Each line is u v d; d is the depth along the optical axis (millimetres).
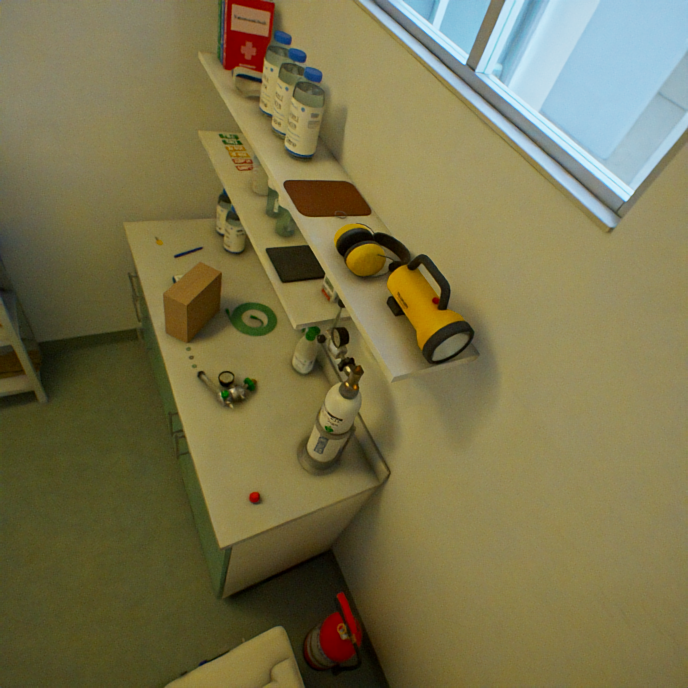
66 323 2249
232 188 1559
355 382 1151
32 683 1574
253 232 1444
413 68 987
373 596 1759
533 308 839
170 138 1783
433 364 917
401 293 925
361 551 1774
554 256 779
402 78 1024
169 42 1537
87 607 1744
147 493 2065
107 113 1618
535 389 873
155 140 1763
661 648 752
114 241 2020
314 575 2064
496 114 850
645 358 679
